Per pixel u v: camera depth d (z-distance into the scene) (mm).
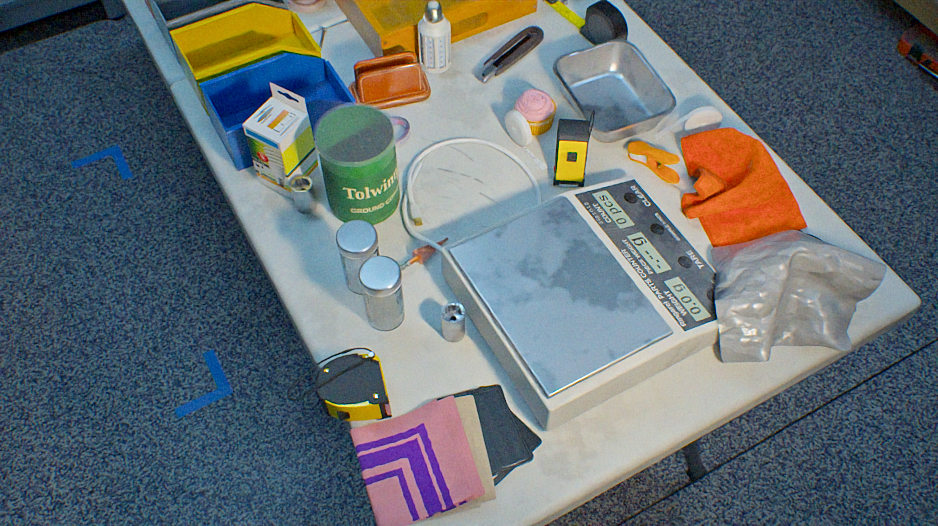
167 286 2114
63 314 2071
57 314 2071
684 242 1214
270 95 1410
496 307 1114
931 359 2008
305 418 1926
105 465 1867
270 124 1232
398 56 1393
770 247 1156
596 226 1196
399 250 1260
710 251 1234
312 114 1330
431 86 1439
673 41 2584
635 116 1400
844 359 2008
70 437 1901
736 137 1286
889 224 2218
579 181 1313
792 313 1164
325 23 1524
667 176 1320
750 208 1282
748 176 1248
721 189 1276
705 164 1333
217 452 1883
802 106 2441
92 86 2480
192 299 2094
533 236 1175
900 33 2604
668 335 1095
